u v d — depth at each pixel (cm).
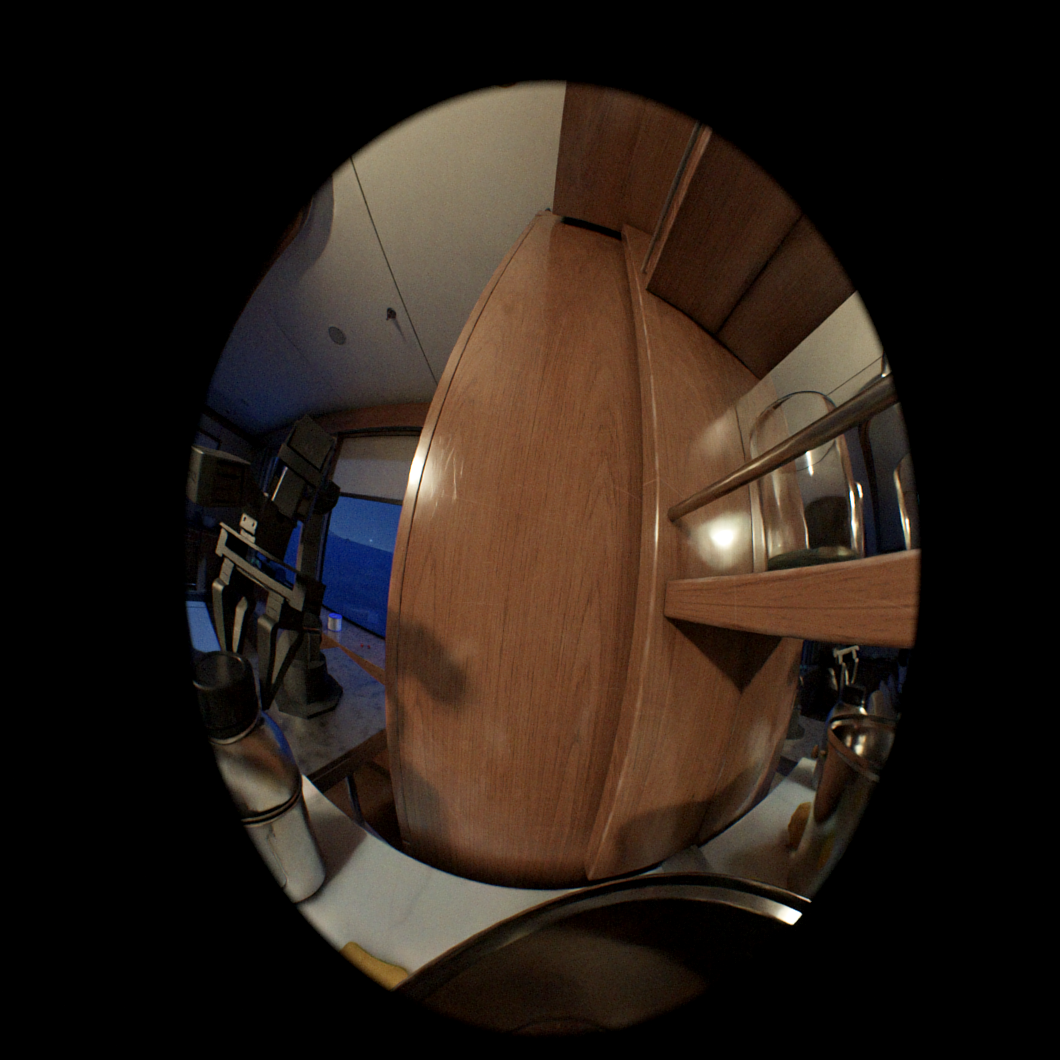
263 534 6.0
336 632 90.5
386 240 25.0
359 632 108.7
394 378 93.2
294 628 8.7
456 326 69.6
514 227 33.8
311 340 42.8
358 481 117.7
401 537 17.8
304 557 26.0
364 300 42.5
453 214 26.3
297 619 9.2
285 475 8.3
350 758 22.0
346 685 37.5
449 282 49.5
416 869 10.7
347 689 36.5
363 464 119.2
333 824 8.4
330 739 20.7
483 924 7.8
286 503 8.7
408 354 79.4
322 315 35.6
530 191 23.2
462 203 23.7
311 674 24.5
